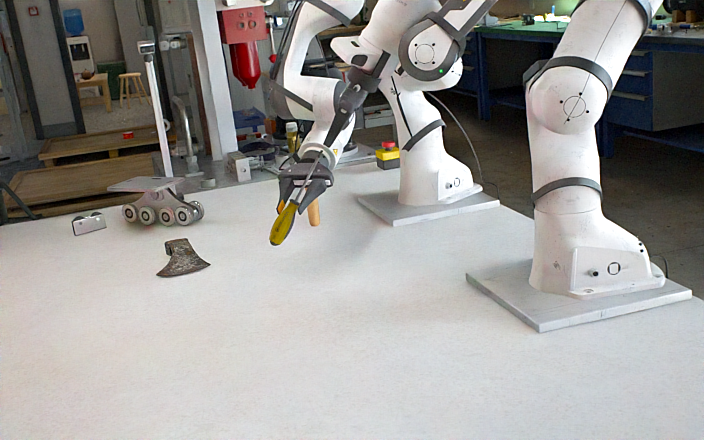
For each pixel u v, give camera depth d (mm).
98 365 1410
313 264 1783
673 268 3712
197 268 1826
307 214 2176
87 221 2239
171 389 1291
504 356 1269
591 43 1312
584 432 1049
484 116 7622
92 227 2249
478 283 1534
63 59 9460
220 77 3283
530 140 1451
